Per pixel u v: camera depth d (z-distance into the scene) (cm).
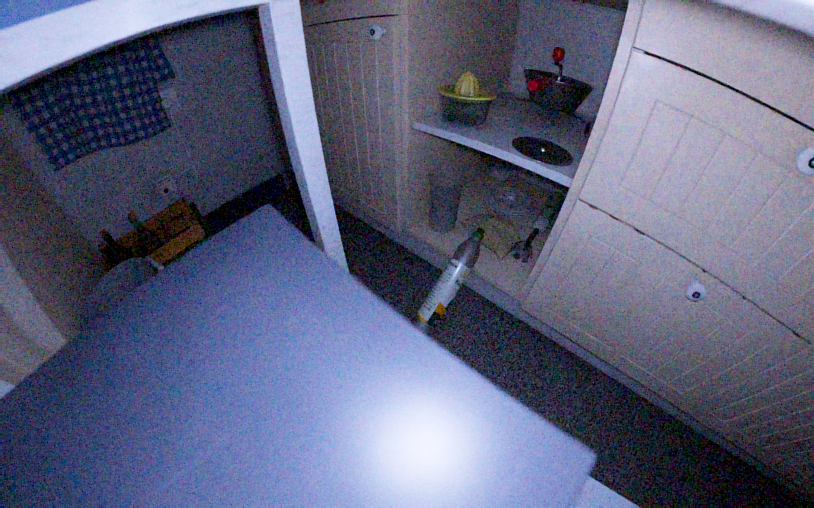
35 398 7.1
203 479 7.1
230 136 85.2
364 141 65.9
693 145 21.2
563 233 42.7
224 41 64.5
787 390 18.3
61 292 34.1
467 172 91.6
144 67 47.9
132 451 7.1
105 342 10.7
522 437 8.9
